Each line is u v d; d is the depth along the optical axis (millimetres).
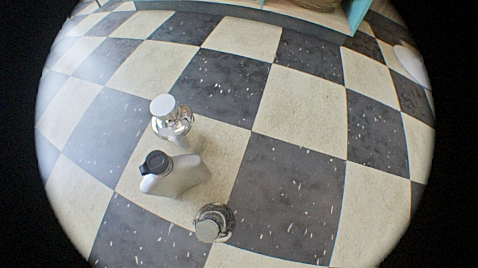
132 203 372
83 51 674
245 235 350
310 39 699
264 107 512
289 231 354
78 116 487
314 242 338
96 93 534
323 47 676
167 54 624
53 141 436
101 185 385
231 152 444
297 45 668
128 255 309
